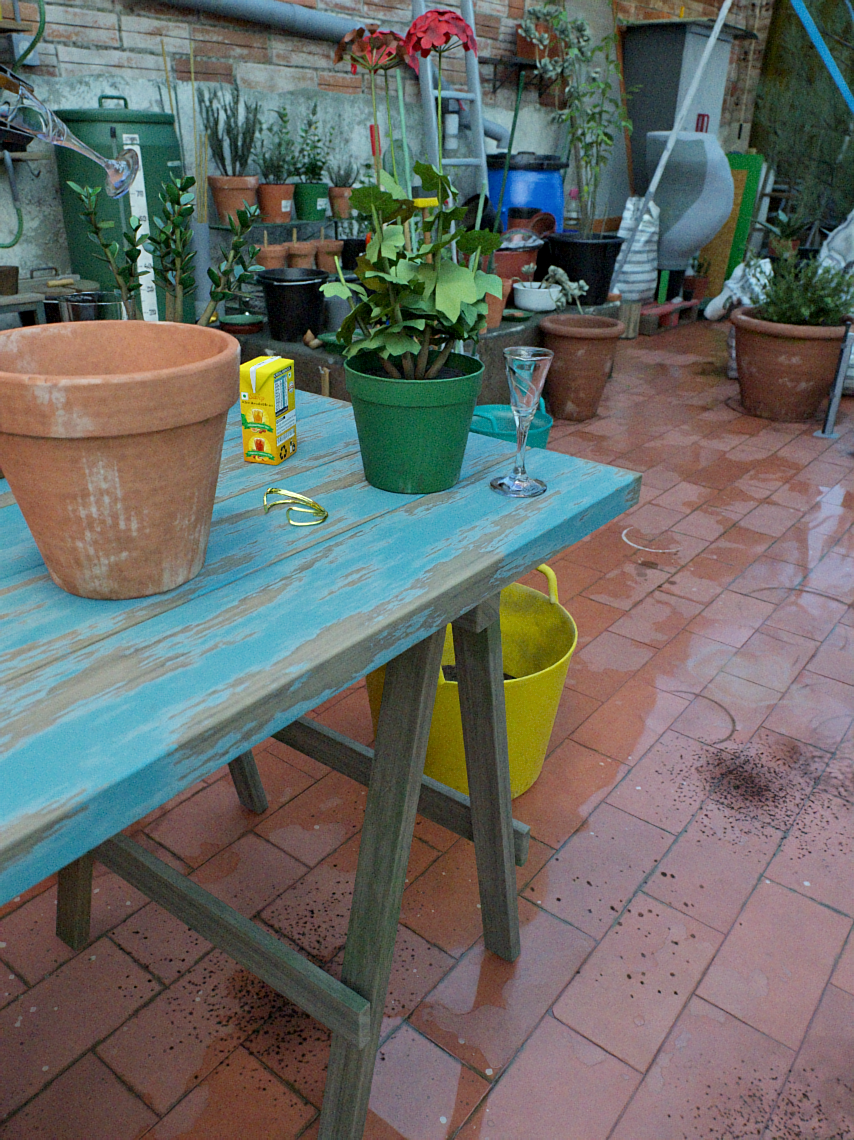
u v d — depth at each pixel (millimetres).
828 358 3734
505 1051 1173
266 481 915
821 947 1339
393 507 861
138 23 3219
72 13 3028
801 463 3386
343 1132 1017
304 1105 1100
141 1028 1189
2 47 2885
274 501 866
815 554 2632
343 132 4141
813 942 1347
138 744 519
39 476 610
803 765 1732
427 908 1386
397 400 832
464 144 4859
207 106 3310
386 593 698
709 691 1958
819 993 1266
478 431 2857
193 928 1086
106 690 568
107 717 542
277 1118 1085
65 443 589
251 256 1057
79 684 573
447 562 752
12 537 775
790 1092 1132
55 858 472
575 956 1312
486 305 881
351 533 802
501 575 777
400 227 758
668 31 5585
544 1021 1214
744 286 4470
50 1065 1139
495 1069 1150
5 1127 1067
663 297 5795
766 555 2616
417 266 846
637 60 5759
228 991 1244
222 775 1661
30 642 618
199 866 1455
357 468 958
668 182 5500
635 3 5828
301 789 1630
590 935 1348
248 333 3420
